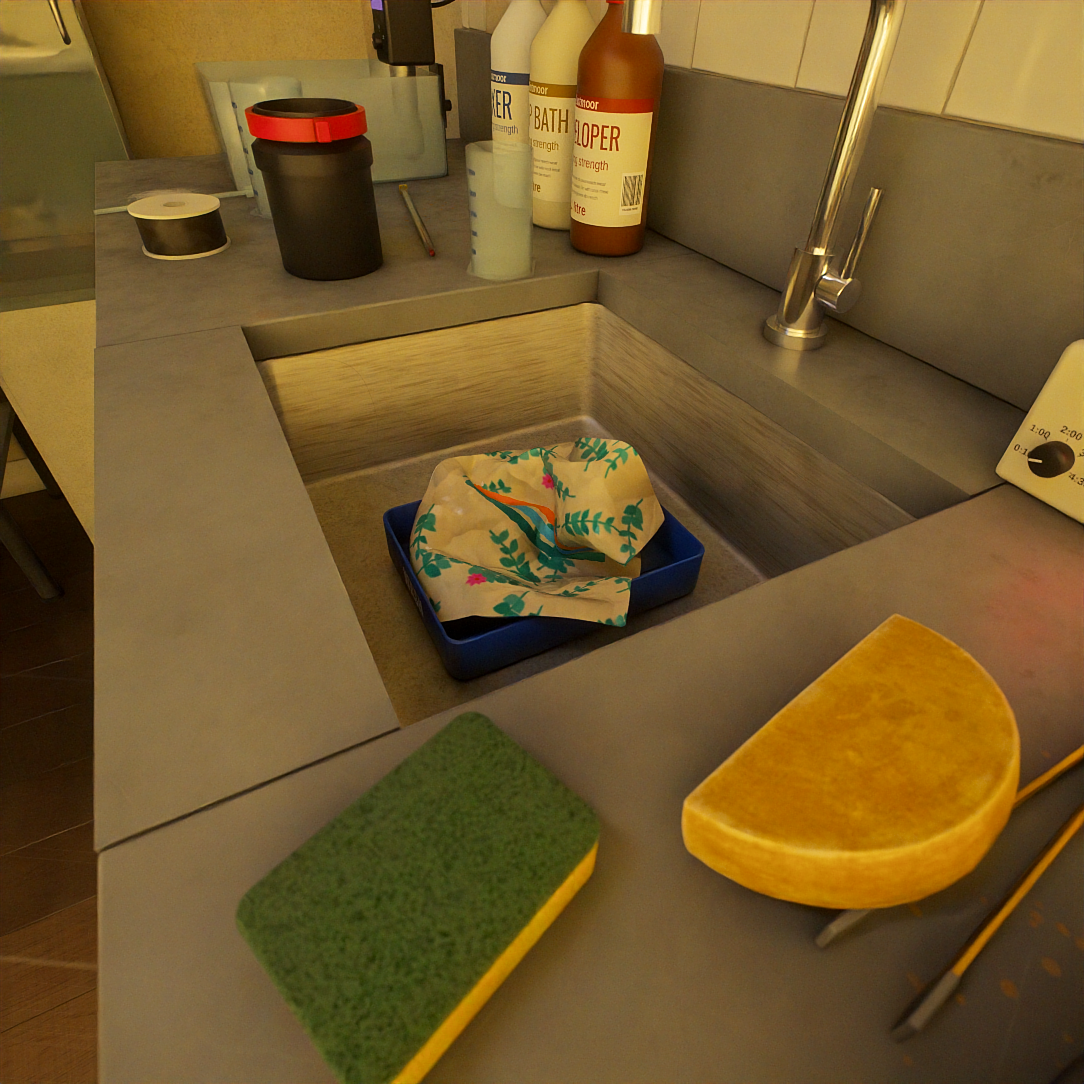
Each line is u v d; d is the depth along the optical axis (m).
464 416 0.717
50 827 1.120
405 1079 0.166
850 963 0.204
